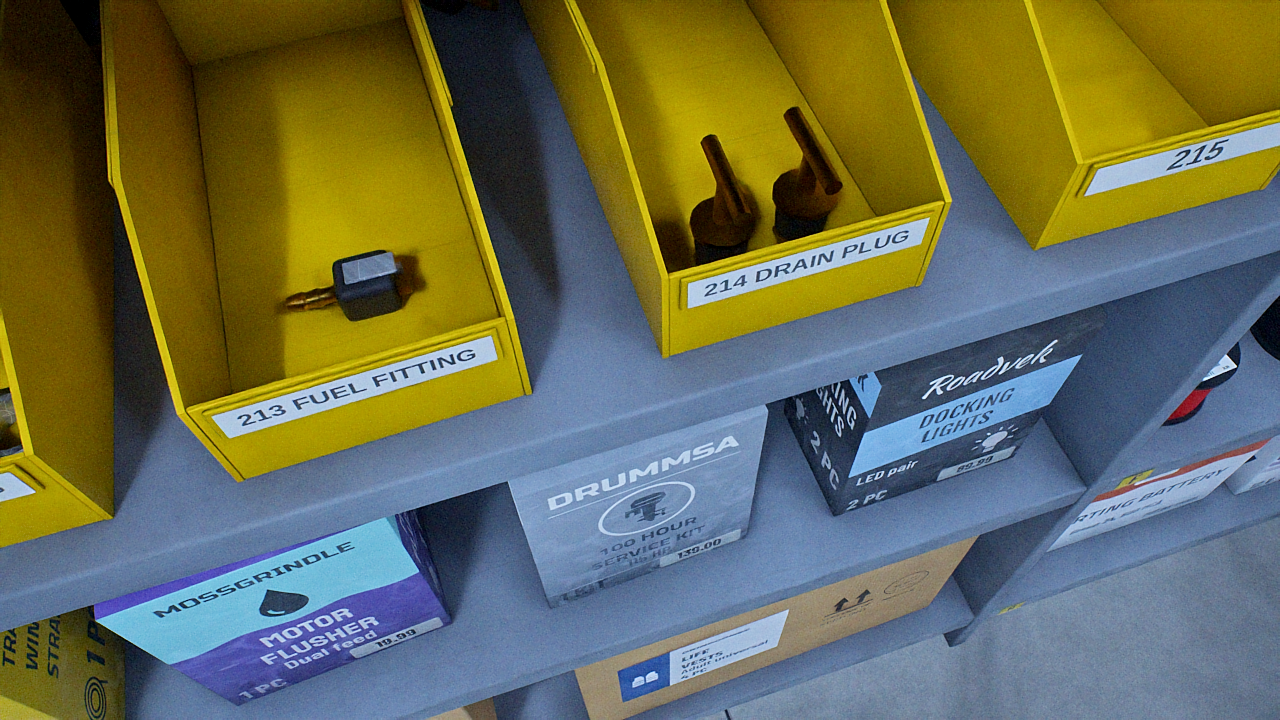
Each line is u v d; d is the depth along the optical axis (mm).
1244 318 572
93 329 440
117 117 393
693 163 509
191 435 430
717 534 727
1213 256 489
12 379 360
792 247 406
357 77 552
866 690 1138
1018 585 1080
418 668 708
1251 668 1142
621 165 412
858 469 696
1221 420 806
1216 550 1223
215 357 429
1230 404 814
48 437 372
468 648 715
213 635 590
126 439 430
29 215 407
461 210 495
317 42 570
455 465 420
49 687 606
